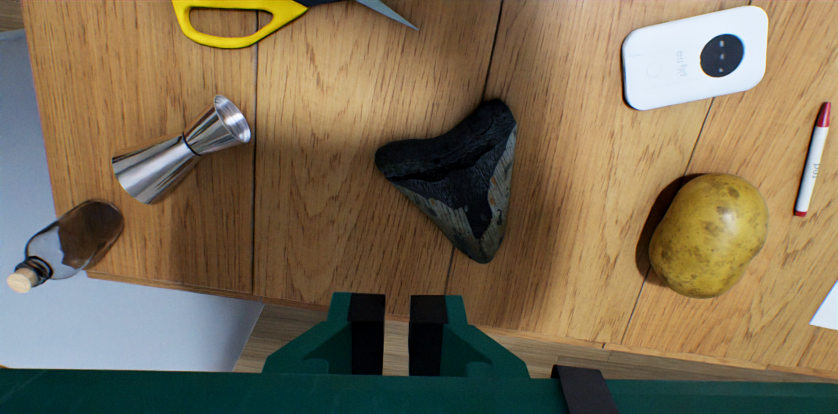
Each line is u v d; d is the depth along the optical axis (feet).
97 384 0.316
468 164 1.337
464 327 0.445
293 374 0.339
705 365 4.766
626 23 1.249
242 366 4.870
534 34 1.264
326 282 1.563
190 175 1.431
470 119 1.309
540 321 1.607
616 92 1.317
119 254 1.538
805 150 1.370
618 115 1.341
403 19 1.245
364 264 1.535
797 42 1.260
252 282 1.577
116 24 1.272
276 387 0.322
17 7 3.607
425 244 1.504
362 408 0.310
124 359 1.894
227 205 1.466
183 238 1.512
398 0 1.238
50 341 1.803
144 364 1.920
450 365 0.449
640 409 0.321
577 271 1.532
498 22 1.258
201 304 2.298
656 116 1.340
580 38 1.266
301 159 1.406
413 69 1.304
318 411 0.306
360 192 1.442
